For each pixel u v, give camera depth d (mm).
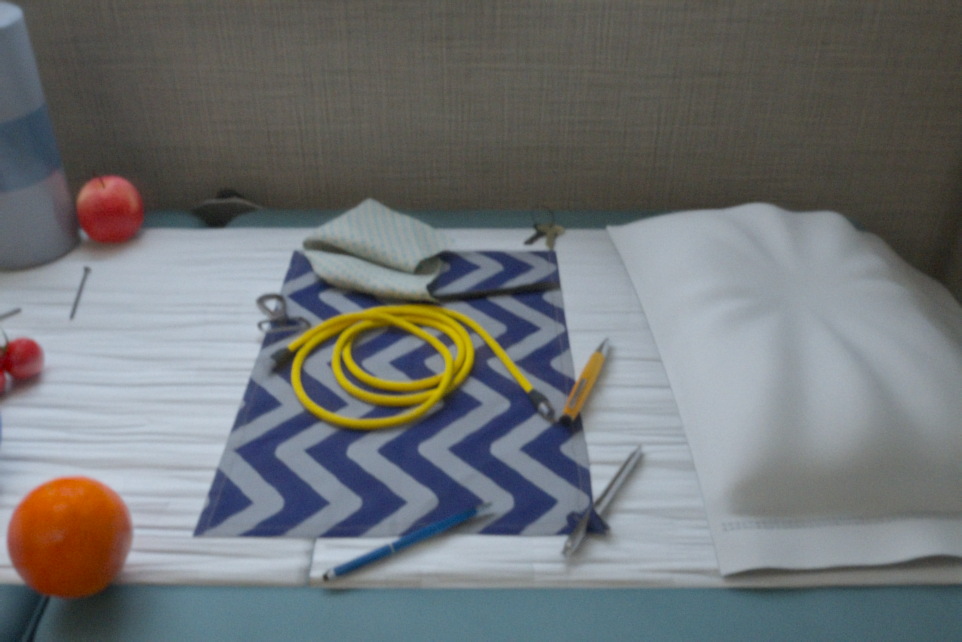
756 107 1064
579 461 703
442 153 1098
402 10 999
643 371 798
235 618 585
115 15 1000
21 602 608
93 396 767
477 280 920
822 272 804
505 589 606
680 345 769
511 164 1106
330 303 884
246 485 679
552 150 1096
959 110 1064
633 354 819
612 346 829
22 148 874
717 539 624
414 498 669
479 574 612
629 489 679
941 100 1057
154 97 1055
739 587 607
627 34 1014
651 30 1012
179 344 829
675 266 834
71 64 1031
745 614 589
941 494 646
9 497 666
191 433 728
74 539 547
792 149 1094
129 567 614
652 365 806
